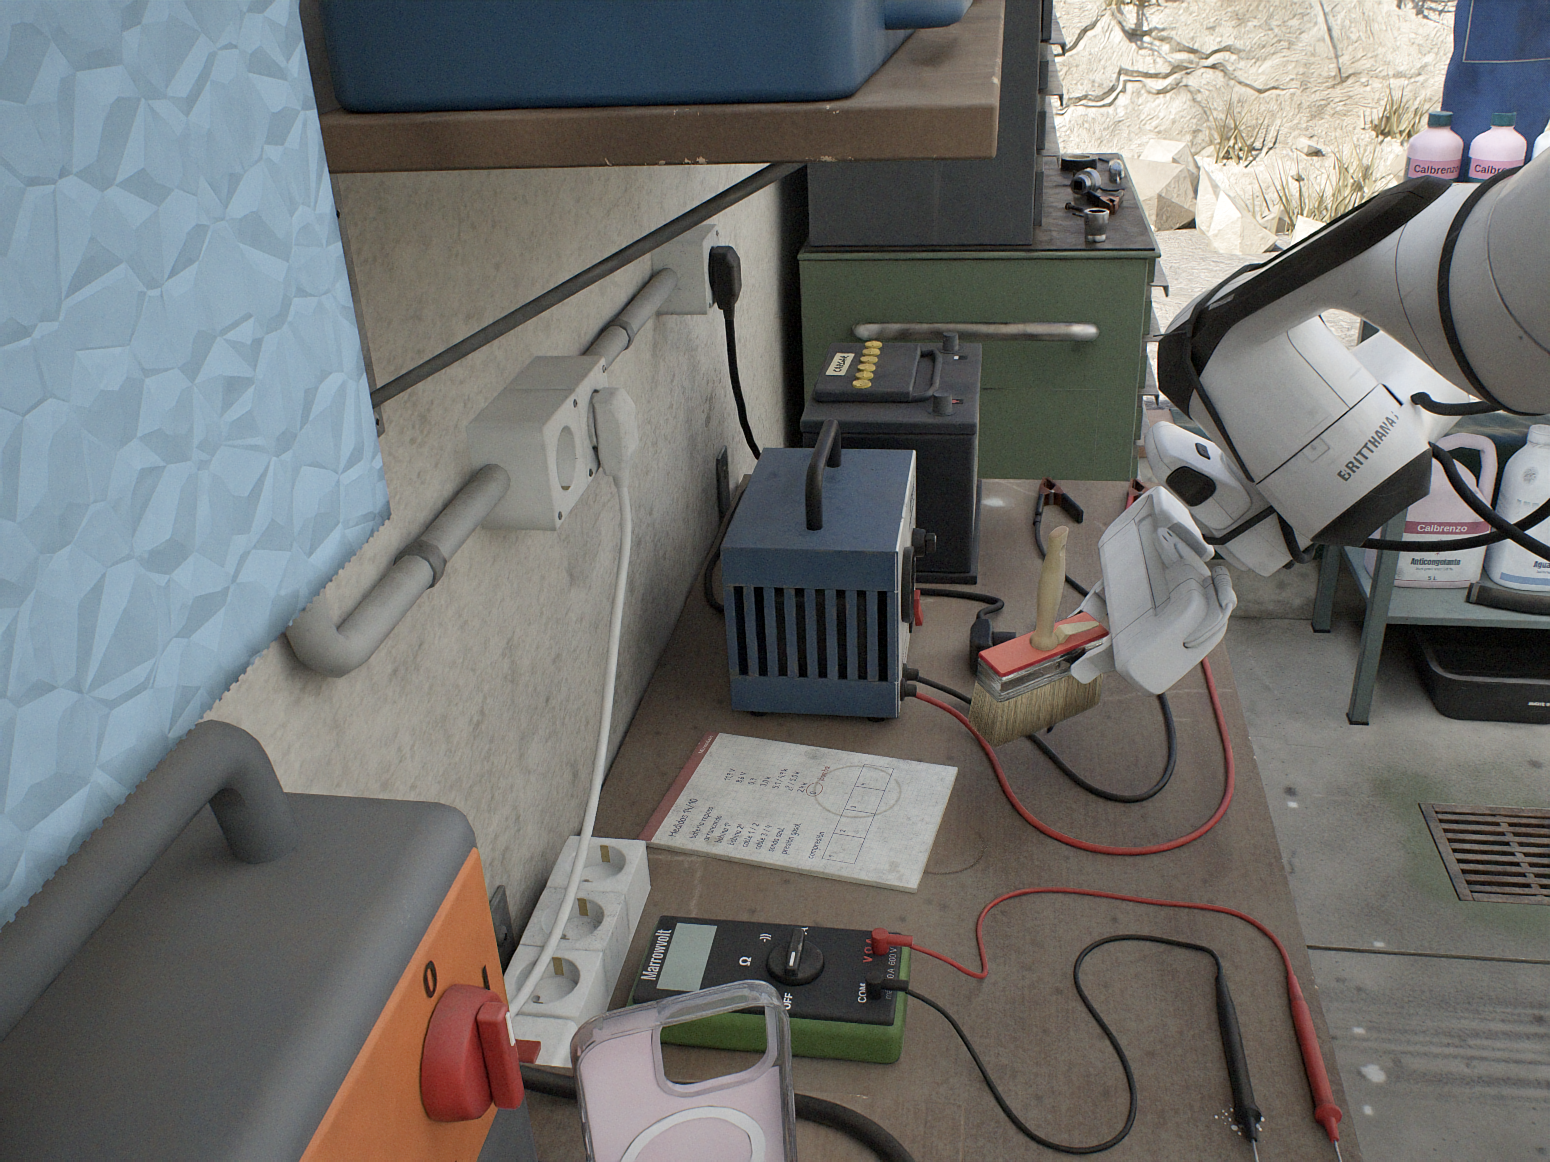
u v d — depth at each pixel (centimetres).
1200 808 99.1
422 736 72.8
